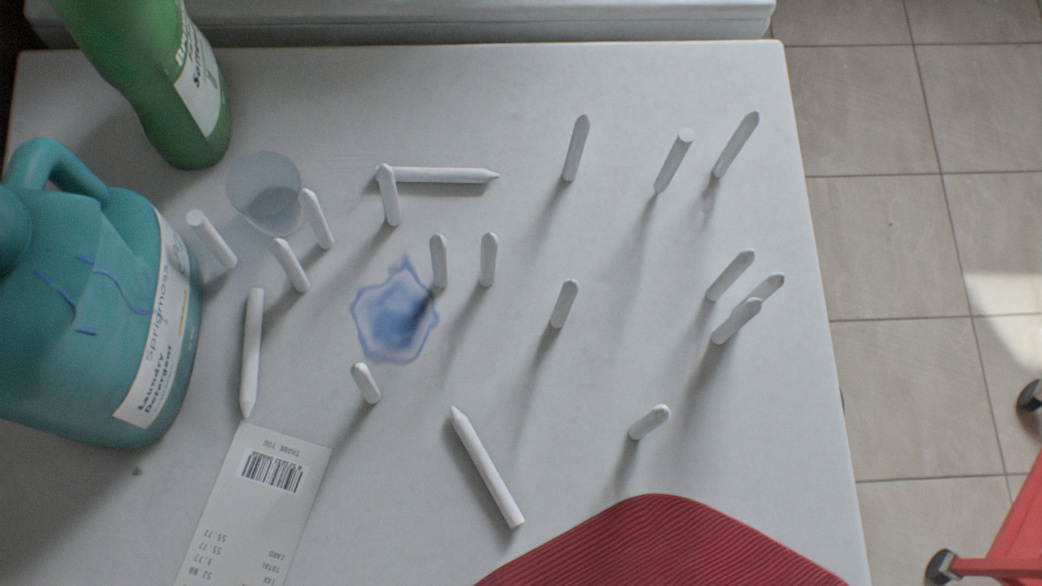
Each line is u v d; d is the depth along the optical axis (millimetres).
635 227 774
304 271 745
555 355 735
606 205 778
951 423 1747
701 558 688
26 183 520
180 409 702
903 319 1809
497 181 780
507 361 731
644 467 711
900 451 1724
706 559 688
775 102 819
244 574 670
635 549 687
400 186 773
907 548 1669
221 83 753
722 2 849
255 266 744
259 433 702
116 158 766
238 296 735
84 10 561
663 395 730
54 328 486
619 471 709
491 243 653
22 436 692
